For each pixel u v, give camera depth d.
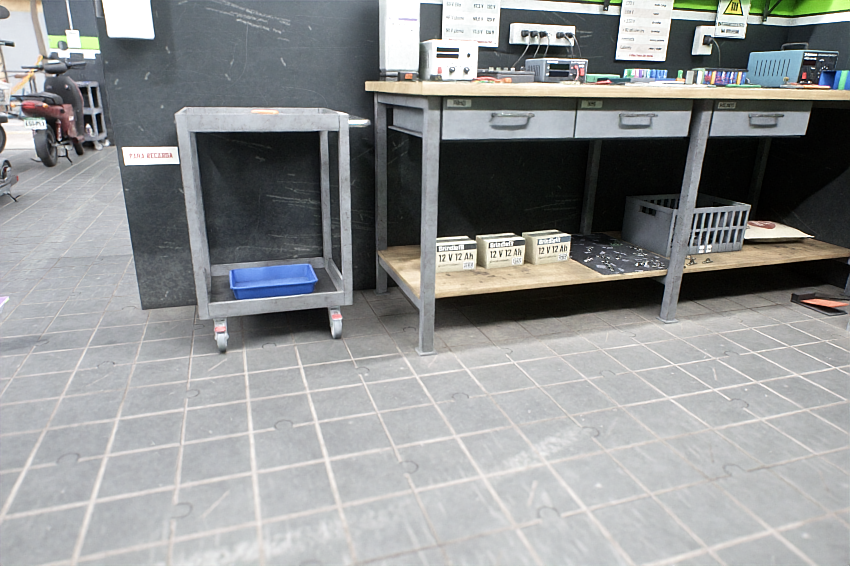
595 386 1.730
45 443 1.410
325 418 1.537
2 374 1.732
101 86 7.355
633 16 2.459
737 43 2.692
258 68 2.087
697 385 1.745
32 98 5.309
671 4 2.496
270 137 2.177
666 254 2.341
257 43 2.060
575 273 2.127
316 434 1.467
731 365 1.875
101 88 7.362
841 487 1.307
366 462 1.362
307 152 2.238
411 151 2.367
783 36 2.760
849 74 2.271
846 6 2.500
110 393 1.639
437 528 1.164
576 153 2.612
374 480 1.301
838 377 1.810
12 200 4.158
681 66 2.637
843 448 1.452
